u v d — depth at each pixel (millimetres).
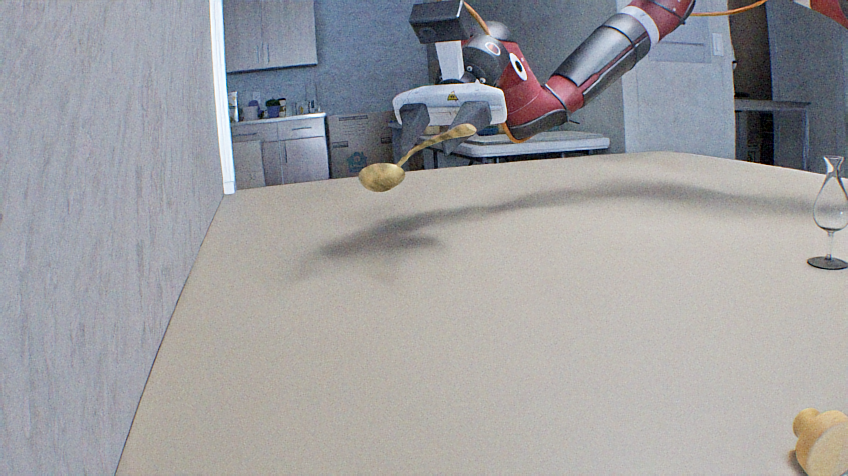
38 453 195
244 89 5479
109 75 391
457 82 768
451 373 408
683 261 619
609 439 305
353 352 455
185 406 372
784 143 4066
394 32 5697
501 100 727
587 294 545
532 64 3478
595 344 433
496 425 335
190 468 298
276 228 958
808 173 1201
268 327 517
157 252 530
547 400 358
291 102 5105
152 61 571
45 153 255
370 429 340
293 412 364
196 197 879
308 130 5095
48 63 260
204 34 1187
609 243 721
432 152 4179
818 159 3720
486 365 416
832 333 387
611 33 950
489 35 795
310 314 546
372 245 798
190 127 874
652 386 358
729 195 983
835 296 459
